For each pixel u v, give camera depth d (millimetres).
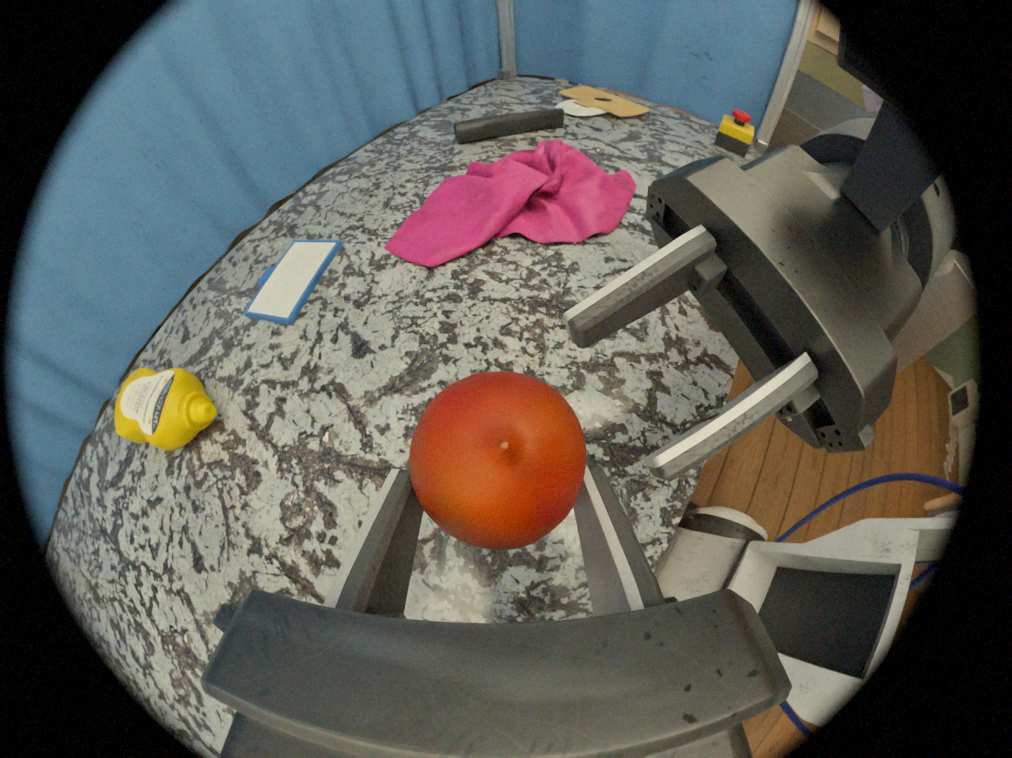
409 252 356
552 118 479
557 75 664
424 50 488
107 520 223
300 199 465
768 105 393
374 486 242
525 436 69
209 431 275
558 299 311
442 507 75
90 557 193
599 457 239
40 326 174
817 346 67
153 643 157
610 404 258
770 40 295
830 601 138
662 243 129
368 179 462
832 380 65
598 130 491
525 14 541
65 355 223
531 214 372
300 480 247
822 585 156
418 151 492
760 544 218
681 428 242
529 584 200
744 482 870
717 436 79
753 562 224
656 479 226
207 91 262
